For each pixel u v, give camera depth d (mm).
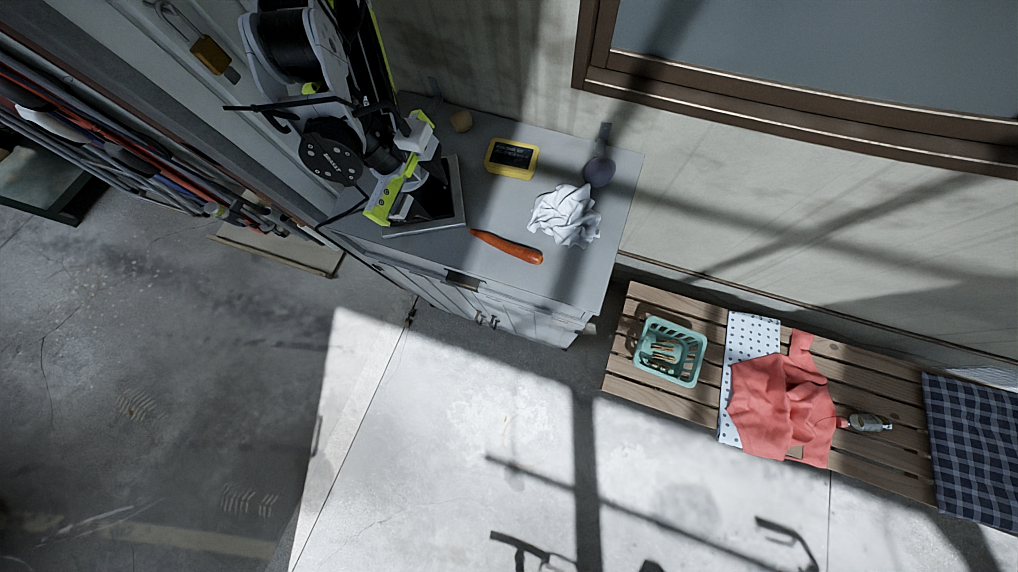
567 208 664
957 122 522
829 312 1118
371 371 1421
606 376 990
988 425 917
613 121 674
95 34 433
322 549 1242
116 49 450
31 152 1640
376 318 1487
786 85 540
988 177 559
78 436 1376
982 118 512
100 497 1313
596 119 683
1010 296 807
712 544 1220
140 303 1529
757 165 663
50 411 1406
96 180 1714
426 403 1379
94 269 1579
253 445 1348
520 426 1346
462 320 1476
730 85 563
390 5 601
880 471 908
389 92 476
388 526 1257
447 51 649
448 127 745
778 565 1201
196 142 569
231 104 589
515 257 653
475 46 618
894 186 618
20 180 1598
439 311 1490
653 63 569
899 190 623
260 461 1331
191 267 1575
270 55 325
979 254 713
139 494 1311
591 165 646
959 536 1223
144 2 460
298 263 1551
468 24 583
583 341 1438
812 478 1274
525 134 736
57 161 1626
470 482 1292
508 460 1311
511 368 1412
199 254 1593
